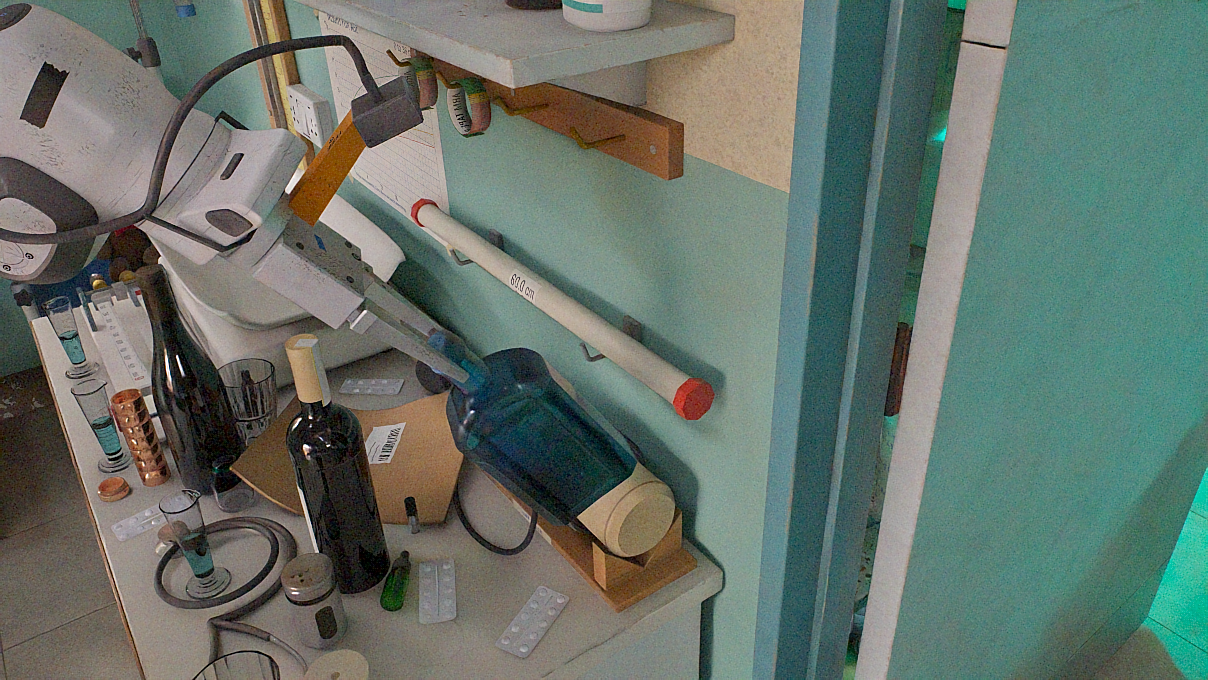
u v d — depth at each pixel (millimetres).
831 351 777
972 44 688
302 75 1662
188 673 888
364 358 1387
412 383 1322
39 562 2163
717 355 866
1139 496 1440
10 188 536
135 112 539
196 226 566
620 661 956
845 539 908
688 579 971
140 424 1094
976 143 713
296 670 886
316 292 619
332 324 635
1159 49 832
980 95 697
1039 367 955
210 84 523
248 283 1374
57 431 2627
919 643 1059
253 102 2028
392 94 592
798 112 671
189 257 597
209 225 564
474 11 745
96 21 2415
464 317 1384
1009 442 986
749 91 713
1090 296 966
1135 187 926
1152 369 1213
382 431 1207
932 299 799
